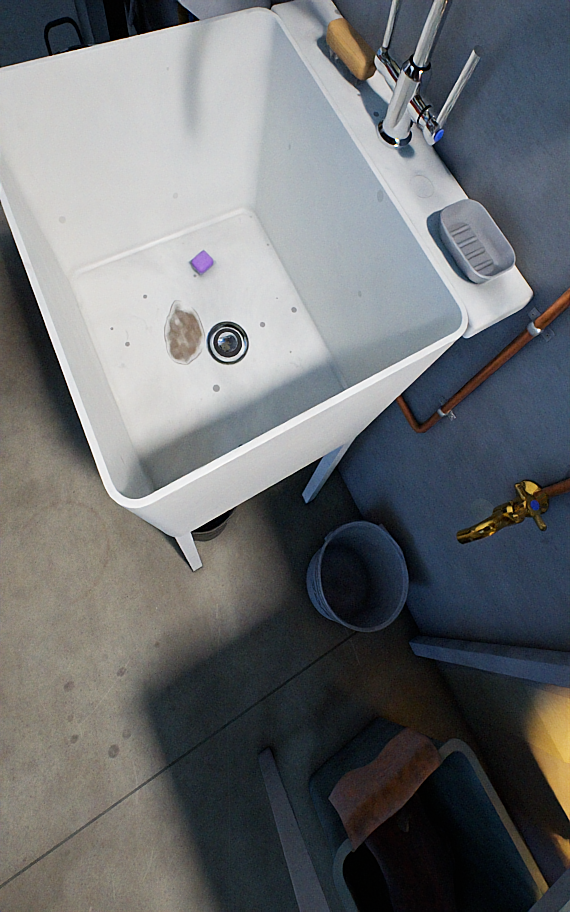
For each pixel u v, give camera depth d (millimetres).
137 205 785
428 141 531
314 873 573
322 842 1065
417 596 1173
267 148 781
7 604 1139
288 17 639
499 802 777
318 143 647
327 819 865
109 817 1030
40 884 979
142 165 731
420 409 851
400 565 1066
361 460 1182
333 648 1202
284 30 629
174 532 650
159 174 760
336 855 725
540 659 733
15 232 474
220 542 1252
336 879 715
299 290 858
